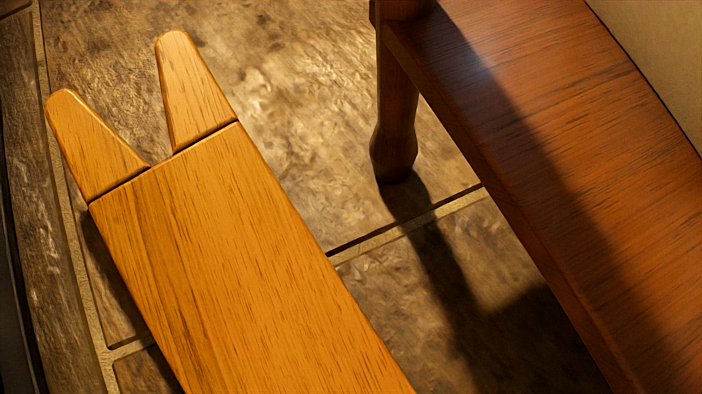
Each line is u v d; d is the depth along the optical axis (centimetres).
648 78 25.7
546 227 22.2
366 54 49.5
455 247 40.4
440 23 27.8
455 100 25.4
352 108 46.6
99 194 35.7
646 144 24.1
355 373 33.2
